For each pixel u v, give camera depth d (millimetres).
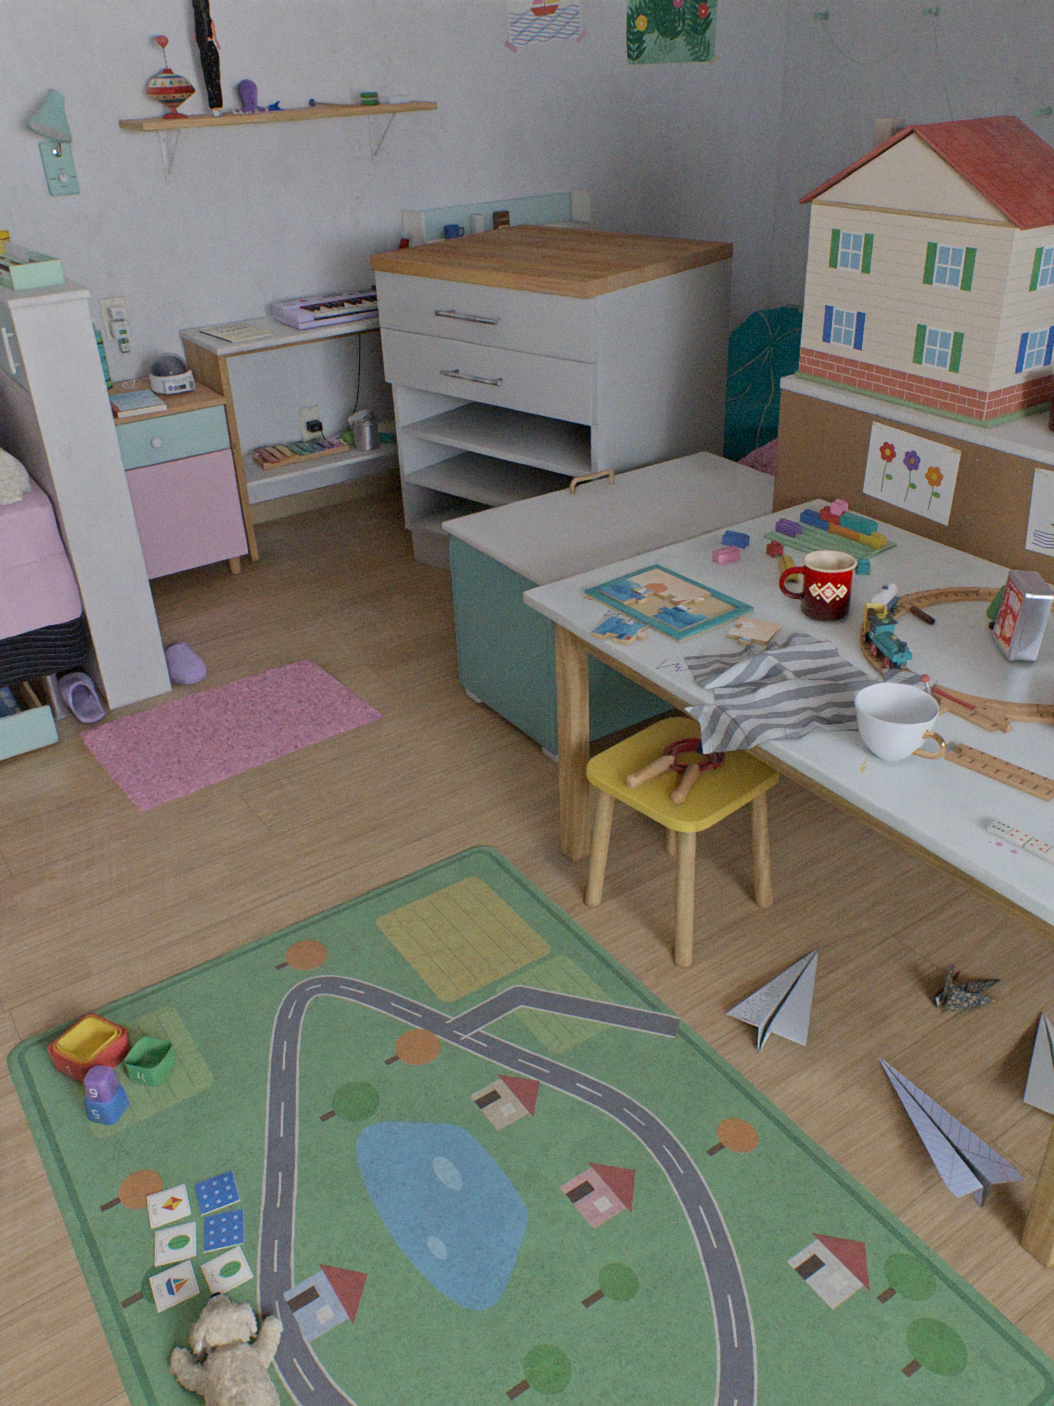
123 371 3568
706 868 2293
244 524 3656
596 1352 1459
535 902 2214
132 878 2326
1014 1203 1626
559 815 2463
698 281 3096
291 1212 1647
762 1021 1882
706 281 3125
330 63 3553
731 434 4227
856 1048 1880
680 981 2024
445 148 3868
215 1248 1599
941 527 2209
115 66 3232
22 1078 1879
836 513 2219
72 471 2635
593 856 2147
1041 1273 1534
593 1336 1477
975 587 2006
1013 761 1553
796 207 4672
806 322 2367
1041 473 1997
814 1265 1550
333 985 2039
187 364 3669
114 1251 1603
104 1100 1775
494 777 2597
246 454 3899
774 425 4214
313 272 3781
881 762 1561
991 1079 1816
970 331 2058
